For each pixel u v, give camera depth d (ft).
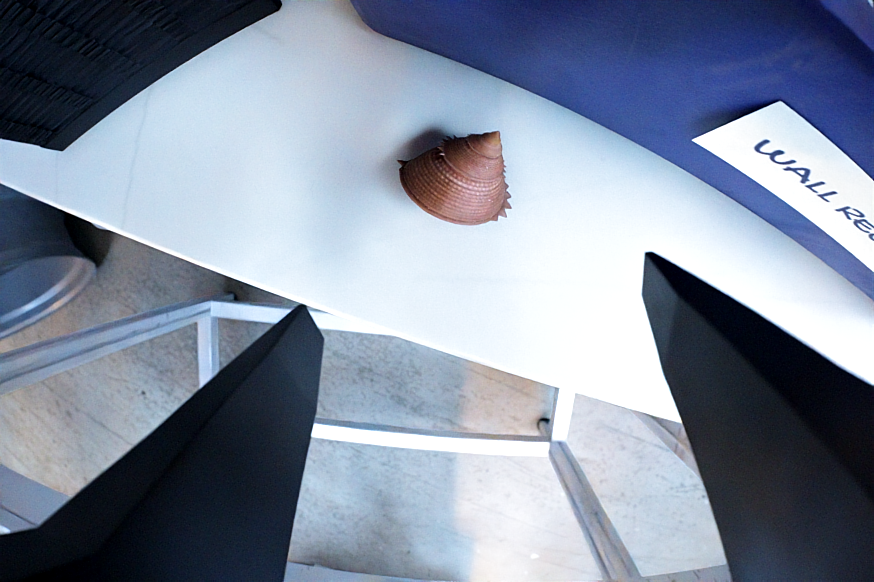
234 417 0.188
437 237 0.479
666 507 3.572
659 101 0.316
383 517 3.581
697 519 3.596
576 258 0.480
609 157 0.466
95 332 1.724
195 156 0.468
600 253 0.479
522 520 3.578
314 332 0.271
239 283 3.334
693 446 0.188
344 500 3.563
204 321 2.911
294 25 0.448
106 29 0.321
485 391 3.425
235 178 0.471
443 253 0.481
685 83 0.265
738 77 0.220
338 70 0.456
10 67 0.272
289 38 0.451
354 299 0.488
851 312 0.486
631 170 0.468
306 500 3.570
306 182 0.472
